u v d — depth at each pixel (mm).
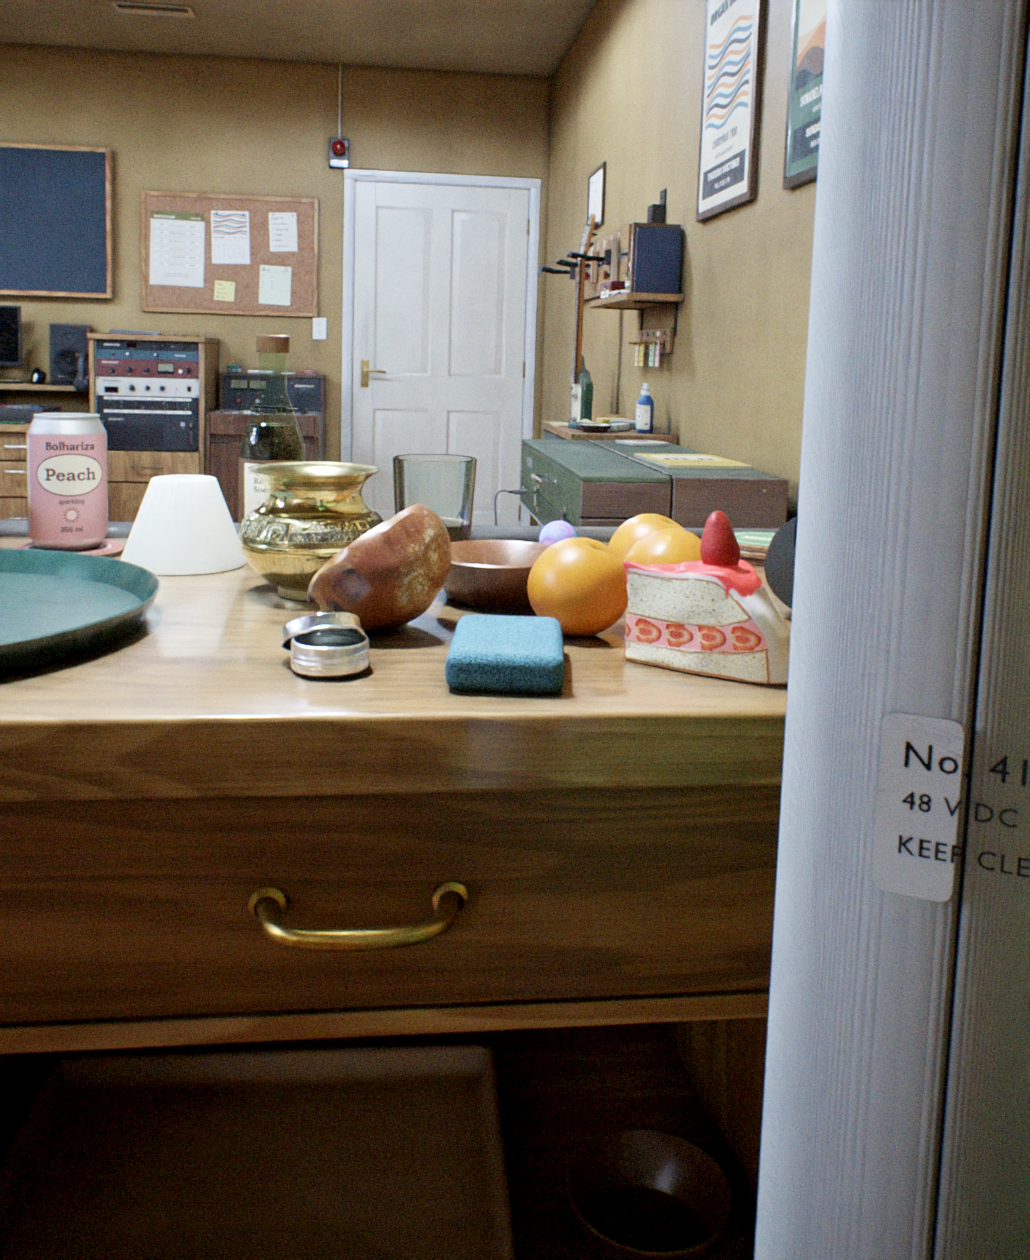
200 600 822
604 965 623
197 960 594
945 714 181
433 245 5843
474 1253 729
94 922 584
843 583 190
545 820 609
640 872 620
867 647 187
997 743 181
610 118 4230
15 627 712
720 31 2774
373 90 5701
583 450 2724
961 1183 189
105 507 987
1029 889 186
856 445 187
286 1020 606
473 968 614
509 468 6026
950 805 182
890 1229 192
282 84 5642
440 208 5825
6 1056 846
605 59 4349
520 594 817
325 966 603
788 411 2304
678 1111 885
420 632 746
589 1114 879
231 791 567
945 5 172
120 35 5262
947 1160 189
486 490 6027
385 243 5814
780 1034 209
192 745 562
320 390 5716
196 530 920
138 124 5577
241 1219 752
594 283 4331
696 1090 903
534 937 616
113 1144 819
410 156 5761
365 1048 907
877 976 189
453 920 582
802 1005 202
